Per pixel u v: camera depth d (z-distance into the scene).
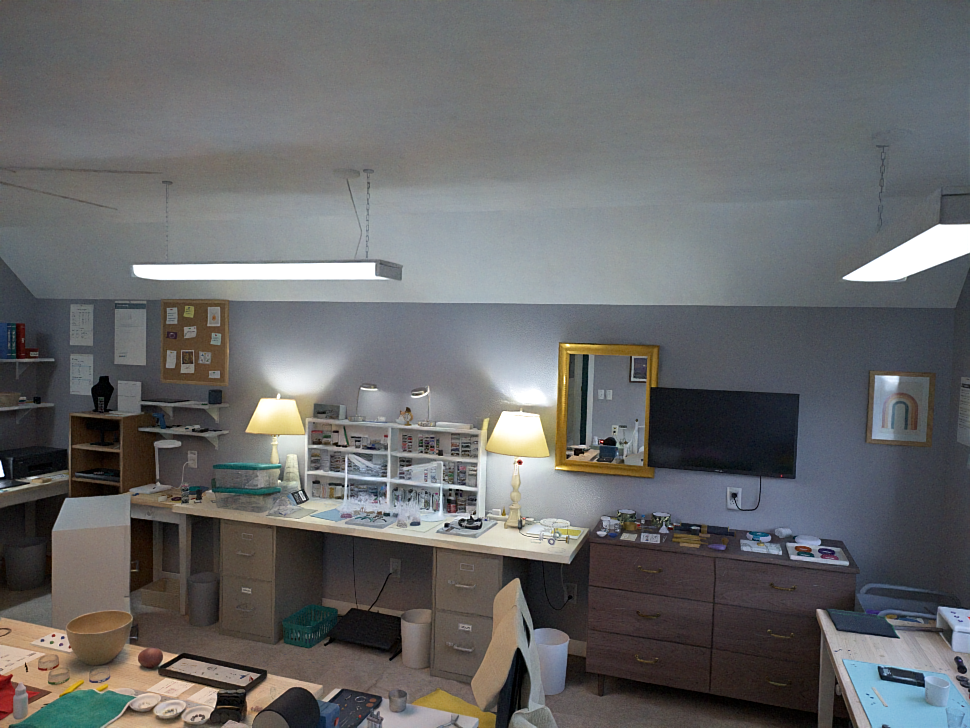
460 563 3.628
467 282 4.031
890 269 2.007
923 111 1.935
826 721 2.709
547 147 2.401
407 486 4.299
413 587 4.331
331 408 4.449
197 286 4.676
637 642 3.420
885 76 1.695
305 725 1.633
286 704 1.629
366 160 2.649
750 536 3.495
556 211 3.519
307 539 4.307
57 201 3.698
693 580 3.324
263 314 4.617
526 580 4.026
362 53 1.643
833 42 1.514
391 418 4.340
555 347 3.990
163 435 4.818
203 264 2.955
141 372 4.962
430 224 3.785
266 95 1.953
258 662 3.811
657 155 2.465
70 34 1.582
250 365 4.663
